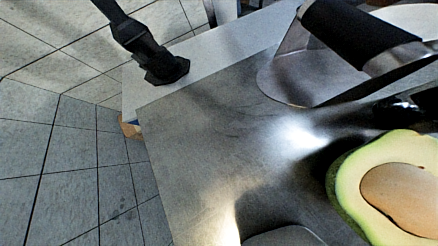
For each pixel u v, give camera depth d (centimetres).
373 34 7.7
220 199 11.7
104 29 44.2
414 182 6.2
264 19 43.8
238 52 38.7
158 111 19.4
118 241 40.6
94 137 58.3
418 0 17.1
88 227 37.2
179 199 12.6
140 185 61.1
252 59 19.7
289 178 11.2
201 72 38.5
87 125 59.5
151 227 52.1
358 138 11.3
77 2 36.4
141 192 59.0
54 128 47.4
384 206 6.2
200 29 57.5
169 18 48.9
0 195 29.1
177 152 15.2
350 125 12.0
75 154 47.3
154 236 50.7
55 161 41.2
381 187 6.6
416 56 6.4
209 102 17.7
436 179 6.3
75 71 52.7
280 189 11.0
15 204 29.9
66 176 40.9
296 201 10.3
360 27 8.2
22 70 45.5
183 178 13.5
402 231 6.1
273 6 46.4
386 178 6.8
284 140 12.8
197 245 10.6
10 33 36.7
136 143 79.0
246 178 12.0
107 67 56.4
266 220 10.2
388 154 8.0
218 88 18.6
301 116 13.6
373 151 8.3
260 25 42.7
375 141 8.6
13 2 32.3
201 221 11.3
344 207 6.9
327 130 12.3
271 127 13.8
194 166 13.9
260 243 8.6
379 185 6.7
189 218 11.6
